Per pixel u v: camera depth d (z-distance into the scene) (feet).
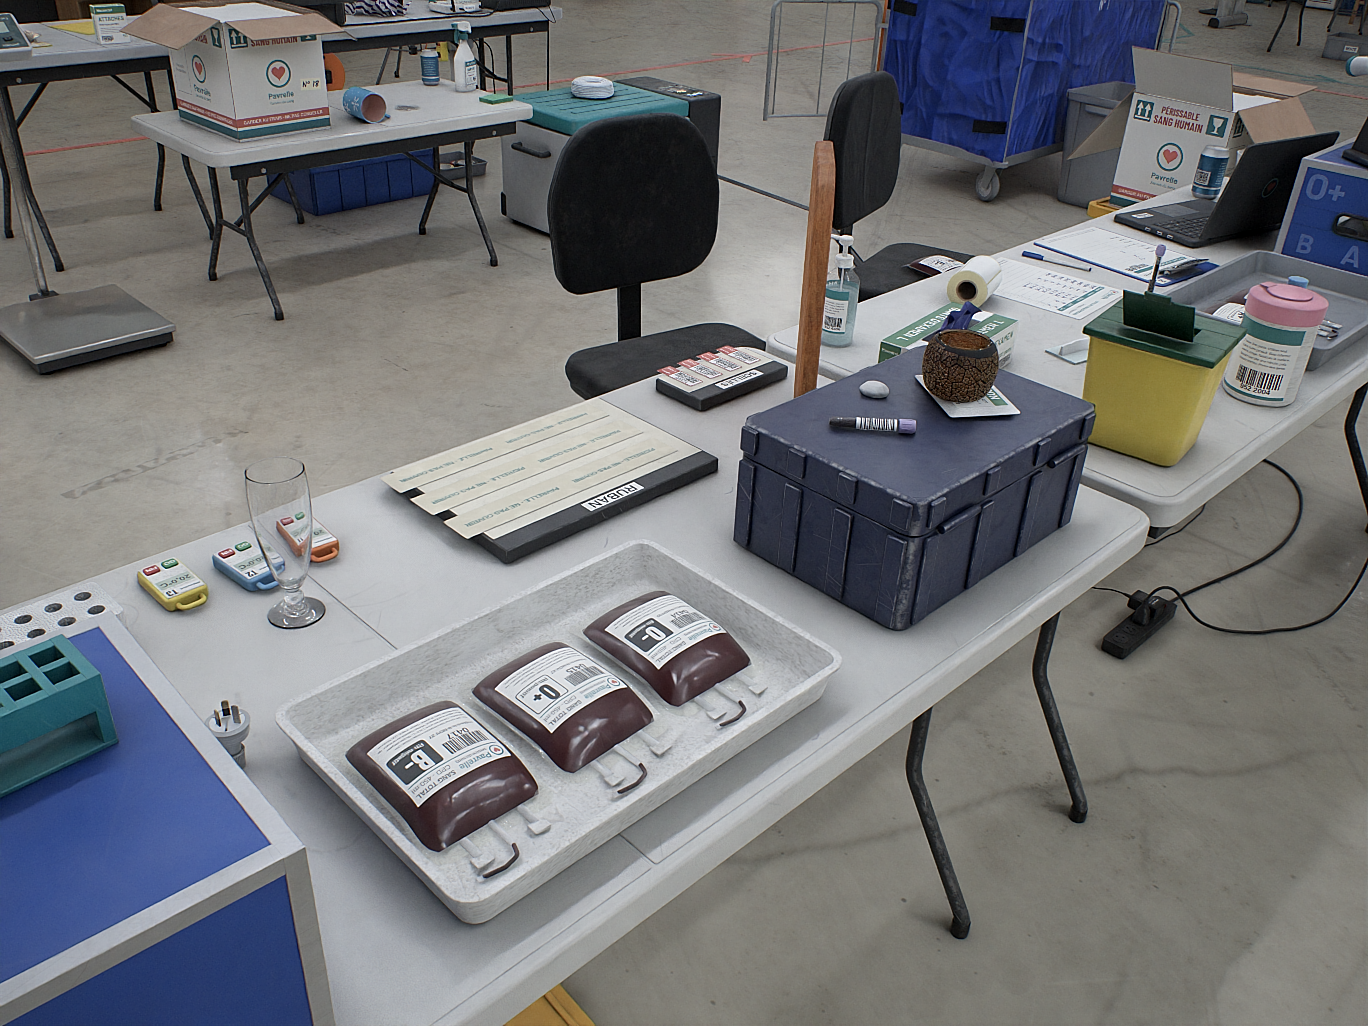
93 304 12.391
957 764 7.266
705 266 15.010
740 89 24.715
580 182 8.011
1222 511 10.138
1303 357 6.044
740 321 13.439
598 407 5.653
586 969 5.870
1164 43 32.694
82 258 14.272
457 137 13.477
